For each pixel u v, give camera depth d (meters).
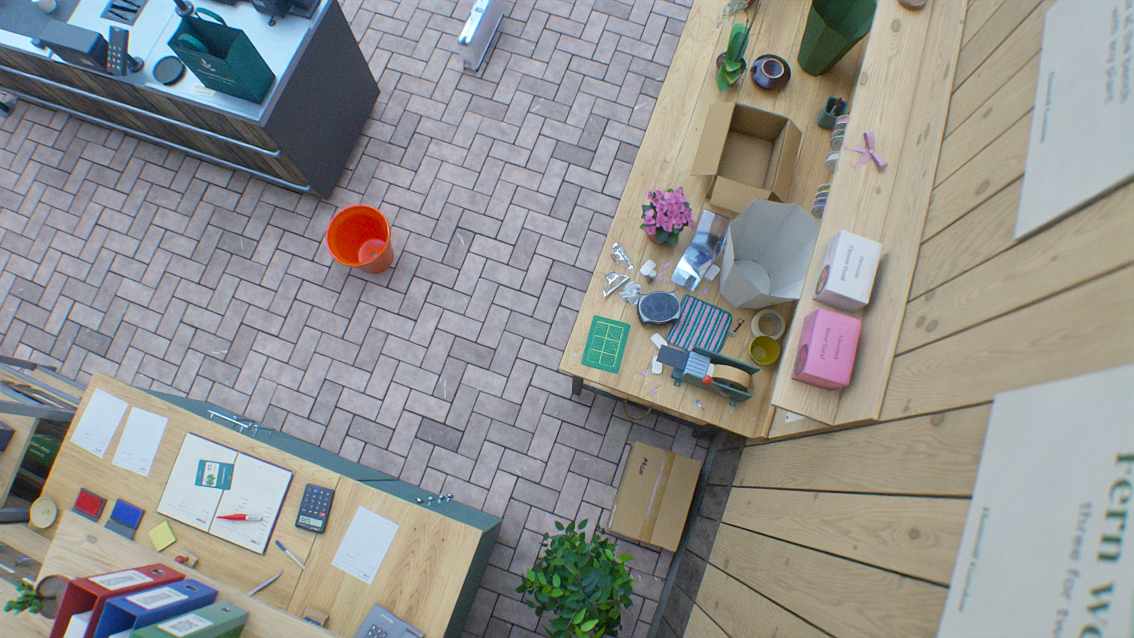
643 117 3.448
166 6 2.628
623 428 3.095
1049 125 1.026
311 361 3.165
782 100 2.470
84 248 3.299
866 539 1.226
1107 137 0.857
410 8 3.603
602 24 3.575
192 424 2.184
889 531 1.150
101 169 3.398
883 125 1.743
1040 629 0.689
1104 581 0.623
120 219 3.333
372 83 3.260
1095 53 0.940
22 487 2.501
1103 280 0.800
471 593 2.602
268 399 3.125
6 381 2.434
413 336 3.191
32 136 3.450
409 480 3.043
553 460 3.062
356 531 2.108
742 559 1.953
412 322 3.207
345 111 3.102
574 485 3.038
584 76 3.506
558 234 3.304
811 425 1.720
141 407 2.196
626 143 3.419
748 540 1.964
